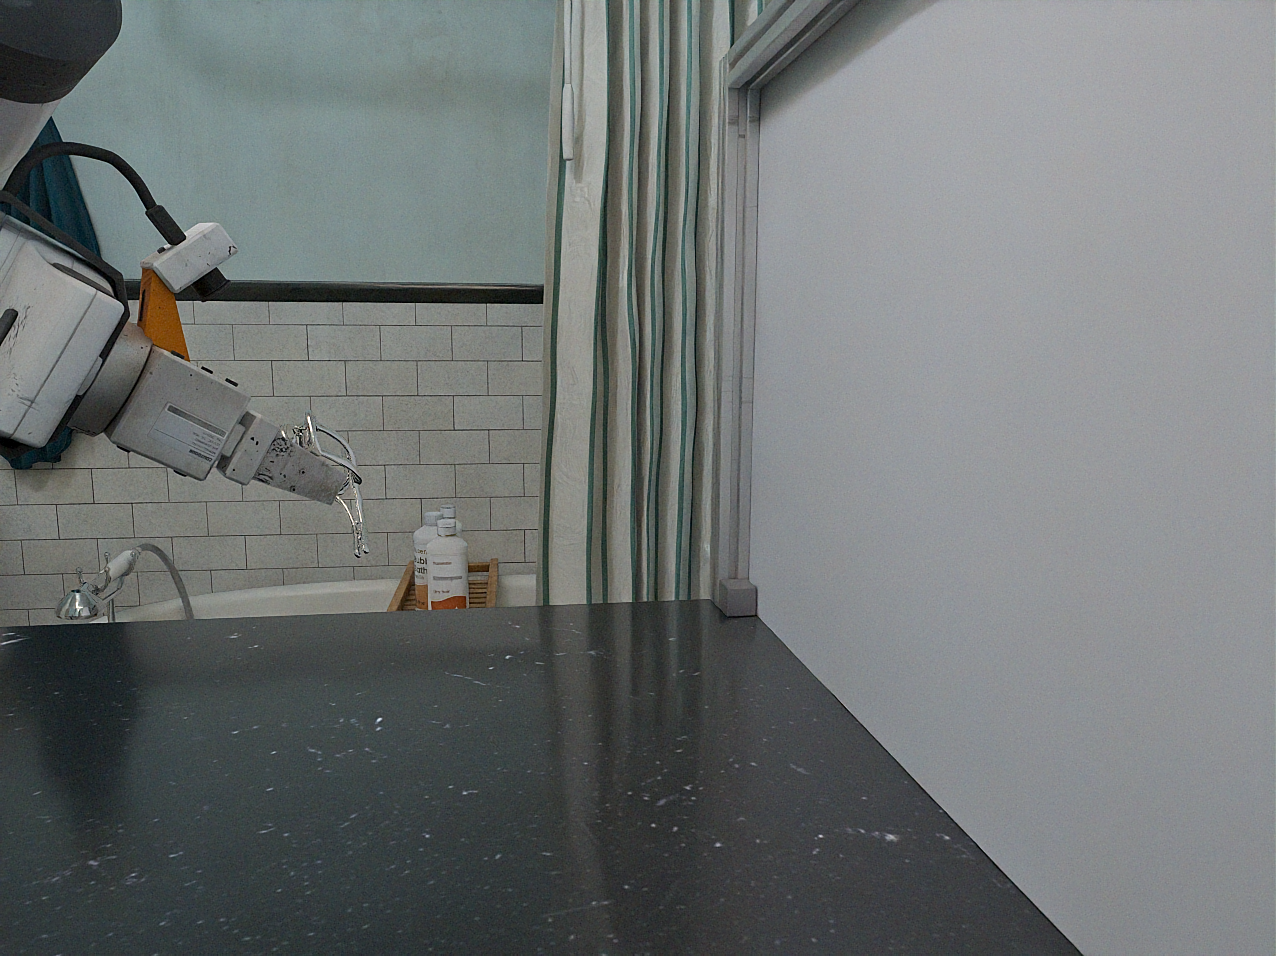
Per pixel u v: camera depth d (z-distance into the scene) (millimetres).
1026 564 558
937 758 675
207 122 1938
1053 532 531
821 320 890
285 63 1940
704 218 1381
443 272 2043
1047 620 538
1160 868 450
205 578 2067
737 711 839
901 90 712
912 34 692
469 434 2091
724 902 558
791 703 858
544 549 1435
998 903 558
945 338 651
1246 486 395
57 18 360
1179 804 437
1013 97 562
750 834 633
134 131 1924
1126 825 474
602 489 1463
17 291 366
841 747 767
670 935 527
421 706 847
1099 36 483
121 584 1673
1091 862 502
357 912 546
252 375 2014
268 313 1999
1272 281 380
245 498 2051
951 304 642
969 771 630
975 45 604
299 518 2073
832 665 879
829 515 879
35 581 2023
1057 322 523
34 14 353
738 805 672
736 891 569
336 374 2036
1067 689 521
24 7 350
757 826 644
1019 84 556
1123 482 471
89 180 1927
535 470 2122
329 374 2034
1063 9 513
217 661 959
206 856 603
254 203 1973
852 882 579
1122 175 468
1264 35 382
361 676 919
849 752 758
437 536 1611
